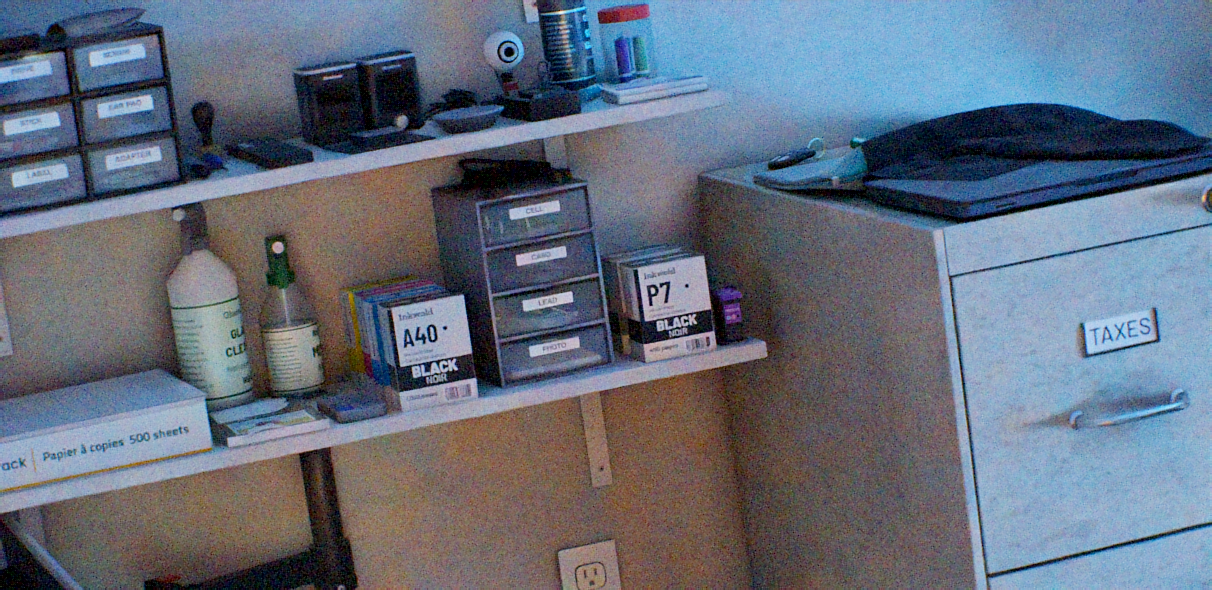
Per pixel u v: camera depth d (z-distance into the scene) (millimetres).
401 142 3825
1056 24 4316
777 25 4200
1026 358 3588
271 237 3975
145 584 3926
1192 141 3704
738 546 4261
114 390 3889
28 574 3686
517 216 3885
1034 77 4314
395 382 3853
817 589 4040
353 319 3980
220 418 3888
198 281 3916
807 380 3947
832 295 3828
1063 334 3598
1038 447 3604
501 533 4164
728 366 4186
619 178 4160
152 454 3765
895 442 3735
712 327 3947
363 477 4102
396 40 4055
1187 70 4380
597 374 3908
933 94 4274
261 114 4015
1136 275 3617
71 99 3721
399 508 4120
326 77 3898
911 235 3591
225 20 3989
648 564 4227
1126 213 3605
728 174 4126
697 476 4234
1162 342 3636
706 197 4149
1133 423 3635
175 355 4015
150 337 4004
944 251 3546
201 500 4044
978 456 3583
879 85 4250
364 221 4068
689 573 4245
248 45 4001
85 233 3966
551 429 4169
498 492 4157
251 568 3982
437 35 4070
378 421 3829
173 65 3976
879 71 4248
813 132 4230
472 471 4144
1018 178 3632
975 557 3596
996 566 3604
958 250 3550
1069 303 3596
